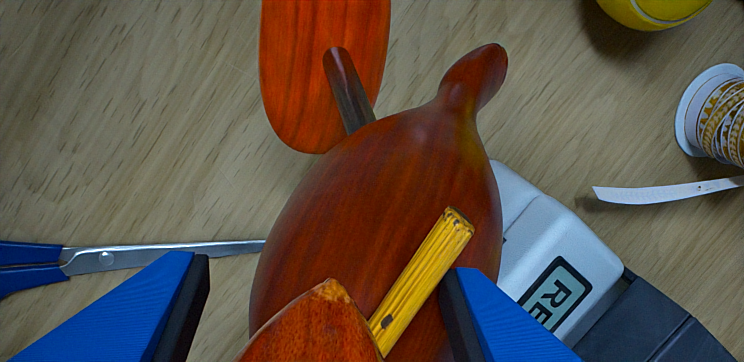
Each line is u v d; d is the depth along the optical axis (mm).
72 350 76
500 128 374
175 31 296
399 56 335
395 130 139
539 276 315
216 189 335
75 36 284
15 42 277
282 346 91
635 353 316
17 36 277
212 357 379
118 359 76
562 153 396
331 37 197
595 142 400
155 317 85
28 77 285
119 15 286
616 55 377
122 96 301
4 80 282
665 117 409
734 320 524
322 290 93
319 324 91
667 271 472
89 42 286
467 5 335
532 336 92
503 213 336
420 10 328
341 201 122
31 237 316
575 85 377
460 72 188
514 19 347
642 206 436
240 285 364
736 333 532
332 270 115
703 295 497
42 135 297
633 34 375
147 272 97
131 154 313
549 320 329
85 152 306
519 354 87
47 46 282
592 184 414
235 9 300
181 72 304
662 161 424
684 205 448
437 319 120
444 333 121
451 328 102
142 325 83
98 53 289
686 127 412
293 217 125
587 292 329
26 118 292
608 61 377
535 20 351
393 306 100
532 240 312
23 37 277
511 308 100
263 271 123
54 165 304
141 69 298
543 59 363
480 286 106
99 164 311
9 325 331
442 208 126
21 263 316
